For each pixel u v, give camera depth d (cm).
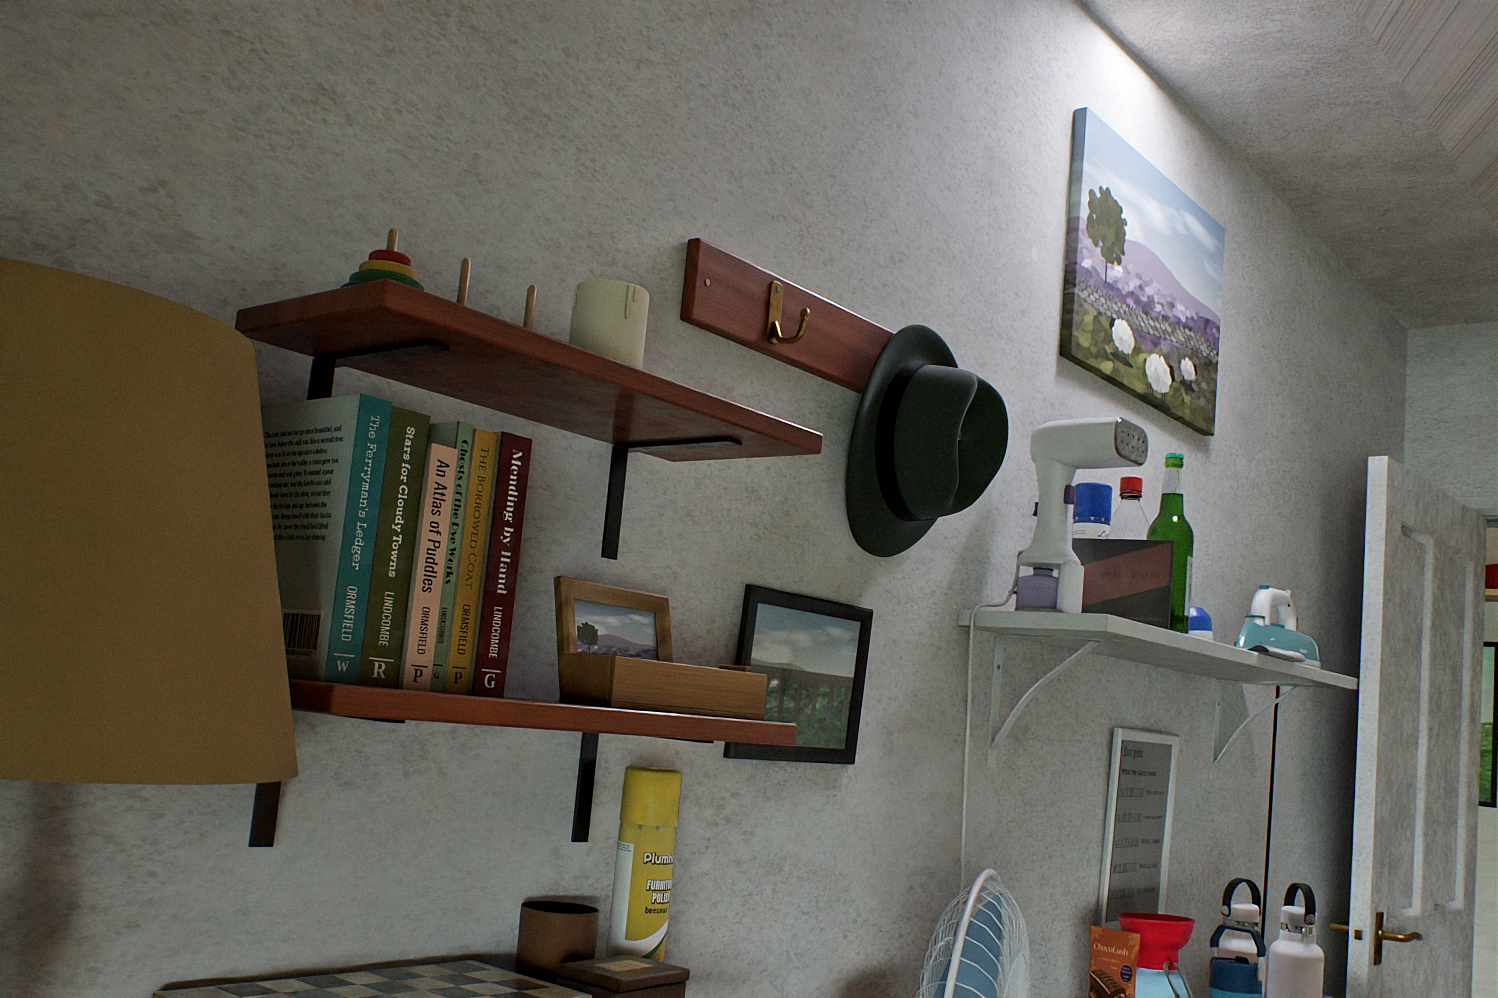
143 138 101.4
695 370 148.2
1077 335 213.7
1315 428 309.4
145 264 101.4
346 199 114.8
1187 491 252.0
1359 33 227.0
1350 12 220.9
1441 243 313.1
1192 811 252.9
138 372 68.6
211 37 105.5
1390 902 293.6
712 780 149.8
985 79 196.5
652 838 129.0
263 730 72.4
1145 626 183.9
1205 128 260.5
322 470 98.1
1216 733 261.3
